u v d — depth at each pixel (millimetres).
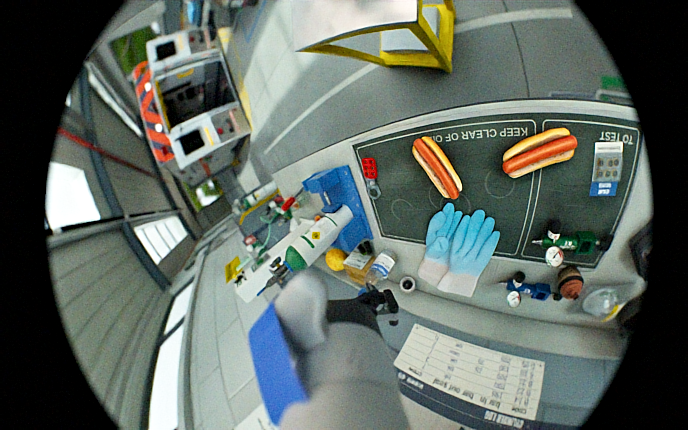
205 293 1127
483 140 191
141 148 2486
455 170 254
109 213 784
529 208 177
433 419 195
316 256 434
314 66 1146
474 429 124
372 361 70
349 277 735
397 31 499
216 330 691
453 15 339
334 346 78
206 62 1781
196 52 1440
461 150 227
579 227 102
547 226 157
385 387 54
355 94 1120
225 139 2403
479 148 203
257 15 962
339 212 497
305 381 57
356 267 590
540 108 98
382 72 882
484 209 248
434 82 727
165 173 4620
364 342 85
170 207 3886
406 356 375
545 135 100
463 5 305
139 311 818
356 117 1253
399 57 655
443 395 236
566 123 74
